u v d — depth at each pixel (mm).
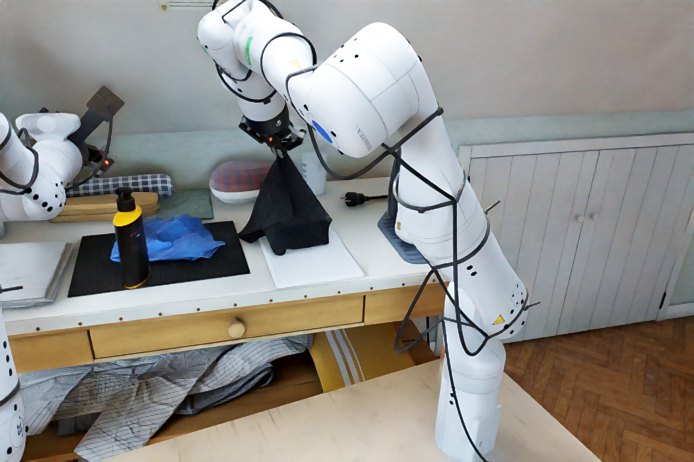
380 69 469
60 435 1164
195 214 1278
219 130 1523
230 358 1281
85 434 1168
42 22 1050
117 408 1186
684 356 2132
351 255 1114
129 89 1286
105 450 1127
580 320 2222
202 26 706
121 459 881
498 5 1229
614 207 2010
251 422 959
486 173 1802
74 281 995
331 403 1006
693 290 2340
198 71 1267
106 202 1233
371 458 894
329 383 1253
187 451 898
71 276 1019
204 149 1535
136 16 1076
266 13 669
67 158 846
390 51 471
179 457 887
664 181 2020
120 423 1165
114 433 1150
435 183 576
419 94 491
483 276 683
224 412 1235
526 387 1950
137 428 1164
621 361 2096
